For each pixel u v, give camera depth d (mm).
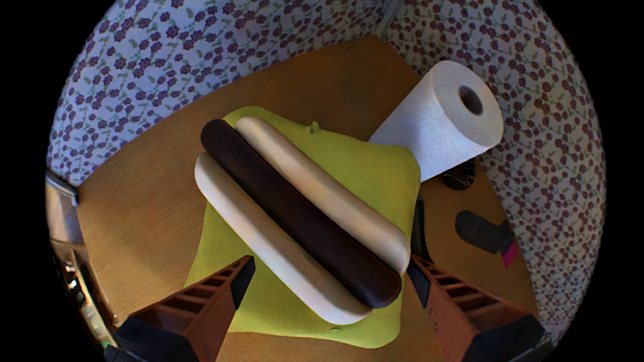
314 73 499
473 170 494
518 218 498
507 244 508
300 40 456
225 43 344
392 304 221
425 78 280
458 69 283
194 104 424
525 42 273
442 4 378
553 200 376
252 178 131
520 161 430
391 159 263
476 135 256
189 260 358
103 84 221
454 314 68
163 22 221
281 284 204
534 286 501
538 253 463
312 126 253
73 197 296
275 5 326
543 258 448
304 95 479
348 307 100
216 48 342
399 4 461
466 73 286
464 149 271
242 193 132
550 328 416
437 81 263
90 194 327
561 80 241
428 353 400
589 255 267
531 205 444
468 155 286
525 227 484
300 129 243
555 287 414
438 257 456
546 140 343
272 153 137
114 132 321
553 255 411
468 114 262
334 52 528
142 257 336
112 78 229
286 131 239
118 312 290
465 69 288
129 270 322
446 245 467
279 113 457
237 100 446
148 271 333
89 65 164
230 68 412
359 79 521
